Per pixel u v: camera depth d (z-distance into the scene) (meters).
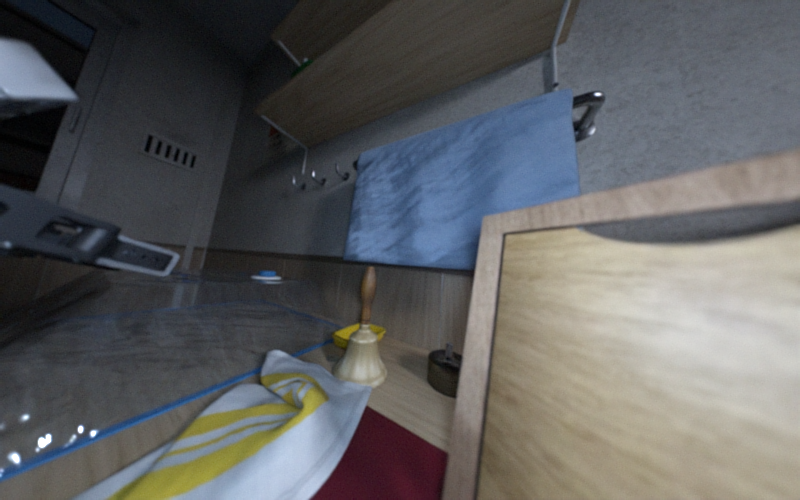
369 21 0.334
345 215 0.548
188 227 1.039
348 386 0.218
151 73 0.914
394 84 0.437
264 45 1.177
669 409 0.057
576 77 0.316
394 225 0.353
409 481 0.128
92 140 0.815
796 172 0.050
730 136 0.226
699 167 0.234
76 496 0.105
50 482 0.112
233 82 1.203
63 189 0.761
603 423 0.066
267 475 0.108
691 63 0.252
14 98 0.090
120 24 0.871
